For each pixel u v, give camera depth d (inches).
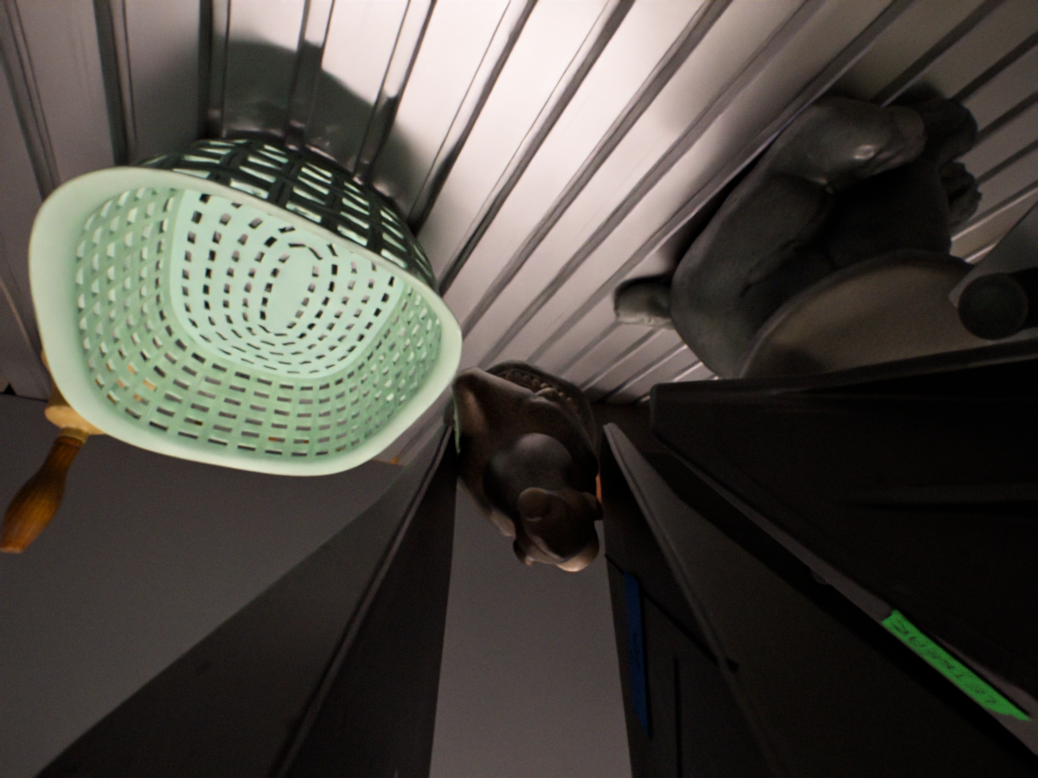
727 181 10.70
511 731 21.00
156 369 15.75
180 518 17.64
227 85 8.41
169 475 18.07
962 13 8.08
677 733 2.10
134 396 15.44
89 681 14.43
